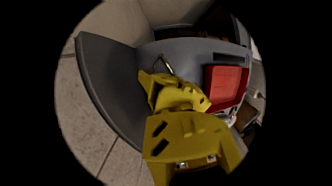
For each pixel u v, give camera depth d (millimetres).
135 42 210
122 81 112
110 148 64
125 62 123
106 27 66
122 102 106
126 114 112
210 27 524
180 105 53
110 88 81
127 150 97
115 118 82
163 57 157
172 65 178
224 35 448
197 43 137
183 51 155
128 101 126
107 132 70
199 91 51
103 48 61
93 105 59
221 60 143
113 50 83
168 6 277
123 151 86
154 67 181
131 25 164
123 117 101
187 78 190
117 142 82
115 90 92
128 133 102
